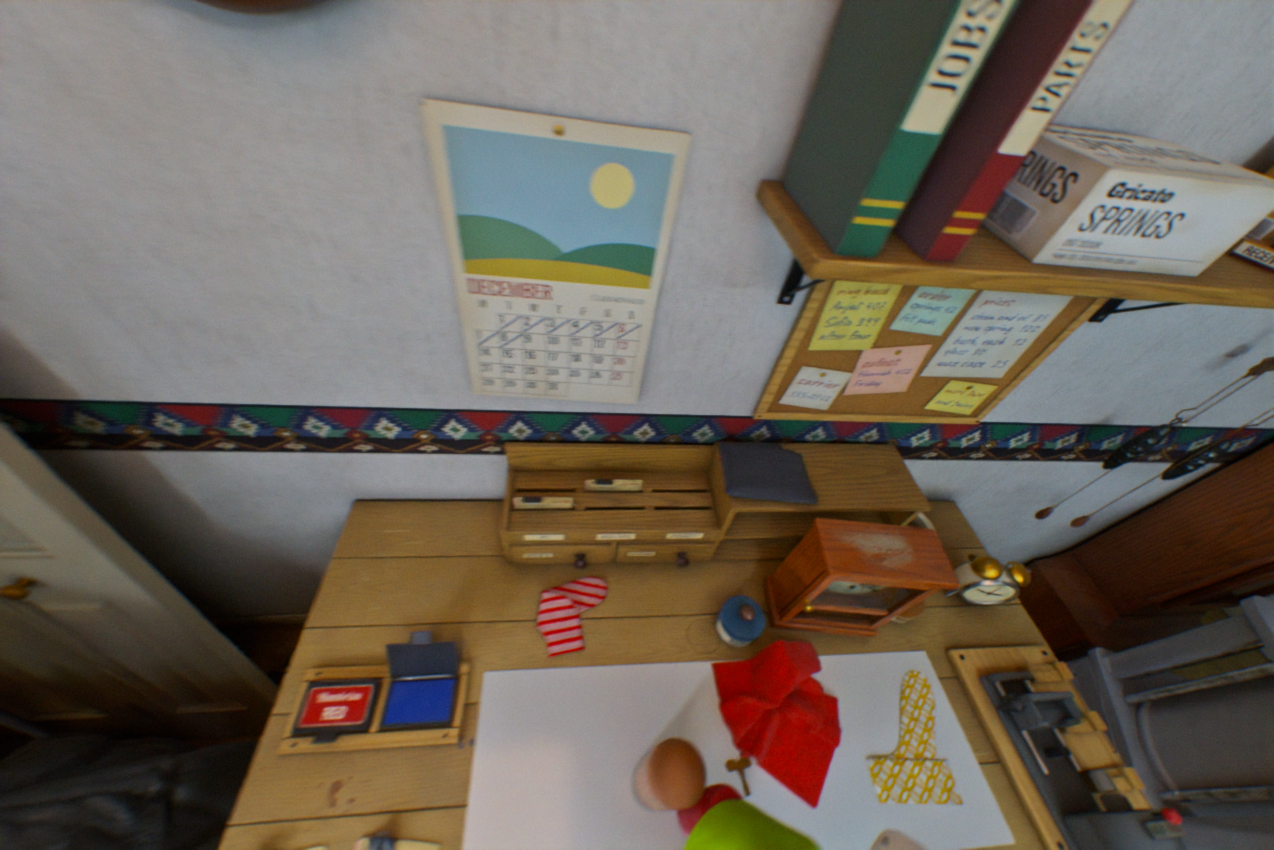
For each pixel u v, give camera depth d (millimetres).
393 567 858
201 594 1248
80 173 469
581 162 489
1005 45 338
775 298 644
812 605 741
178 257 542
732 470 797
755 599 892
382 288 591
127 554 744
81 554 702
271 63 414
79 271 547
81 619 820
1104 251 432
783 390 774
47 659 897
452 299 610
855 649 848
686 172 509
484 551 898
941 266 411
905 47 321
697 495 884
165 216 507
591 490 868
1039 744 752
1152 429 817
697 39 422
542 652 787
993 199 376
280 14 390
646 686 767
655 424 834
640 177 505
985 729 777
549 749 695
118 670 964
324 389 715
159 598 804
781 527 884
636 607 856
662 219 542
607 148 481
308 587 1261
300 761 655
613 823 646
